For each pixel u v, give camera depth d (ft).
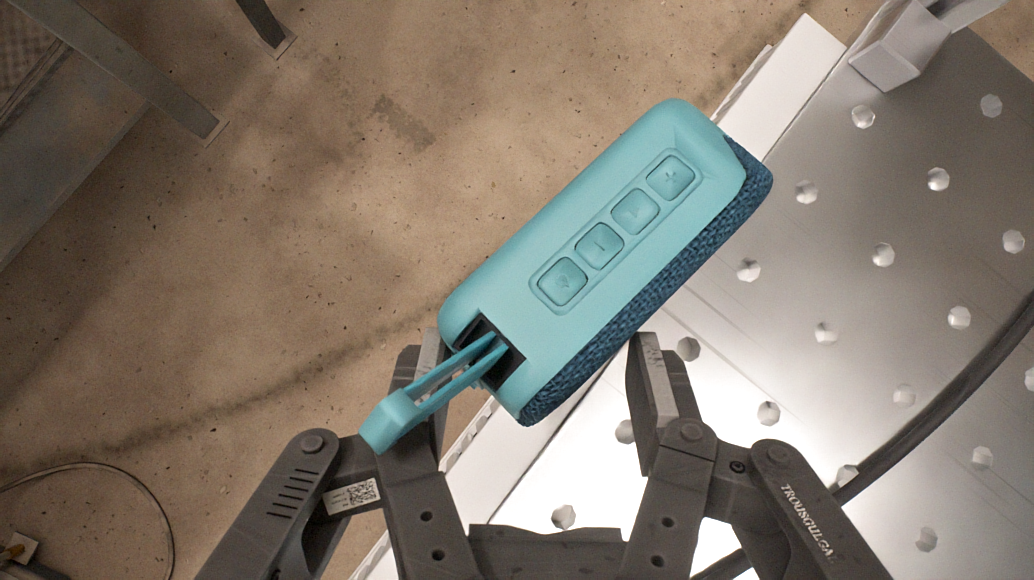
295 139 3.888
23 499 3.647
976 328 1.111
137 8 3.848
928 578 1.079
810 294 1.088
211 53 3.871
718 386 1.065
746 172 0.572
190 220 3.809
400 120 3.949
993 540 1.093
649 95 4.097
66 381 3.700
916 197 1.114
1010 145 1.135
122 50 2.732
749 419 1.067
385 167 3.926
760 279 1.081
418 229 3.923
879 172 1.110
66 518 3.661
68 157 3.076
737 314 1.075
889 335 1.096
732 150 0.581
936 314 1.105
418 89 3.969
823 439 1.076
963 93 1.132
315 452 0.476
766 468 0.467
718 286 1.074
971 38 1.139
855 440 1.081
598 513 1.037
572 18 4.079
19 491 3.647
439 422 0.559
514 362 0.560
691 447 0.484
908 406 1.095
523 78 4.031
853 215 1.102
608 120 4.064
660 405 0.527
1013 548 1.095
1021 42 4.344
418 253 3.915
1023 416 1.109
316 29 3.934
